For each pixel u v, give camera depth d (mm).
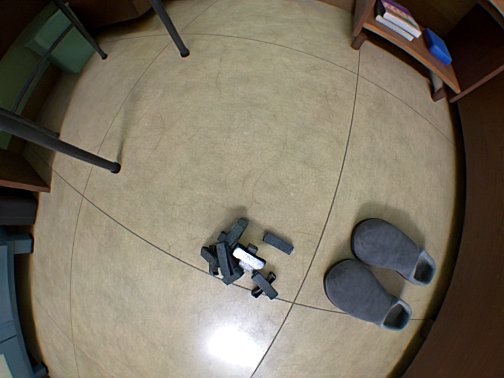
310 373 271
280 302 297
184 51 343
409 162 333
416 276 286
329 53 369
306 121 339
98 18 295
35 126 231
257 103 343
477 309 139
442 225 314
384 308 221
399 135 341
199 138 333
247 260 264
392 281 299
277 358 279
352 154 332
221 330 287
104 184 320
